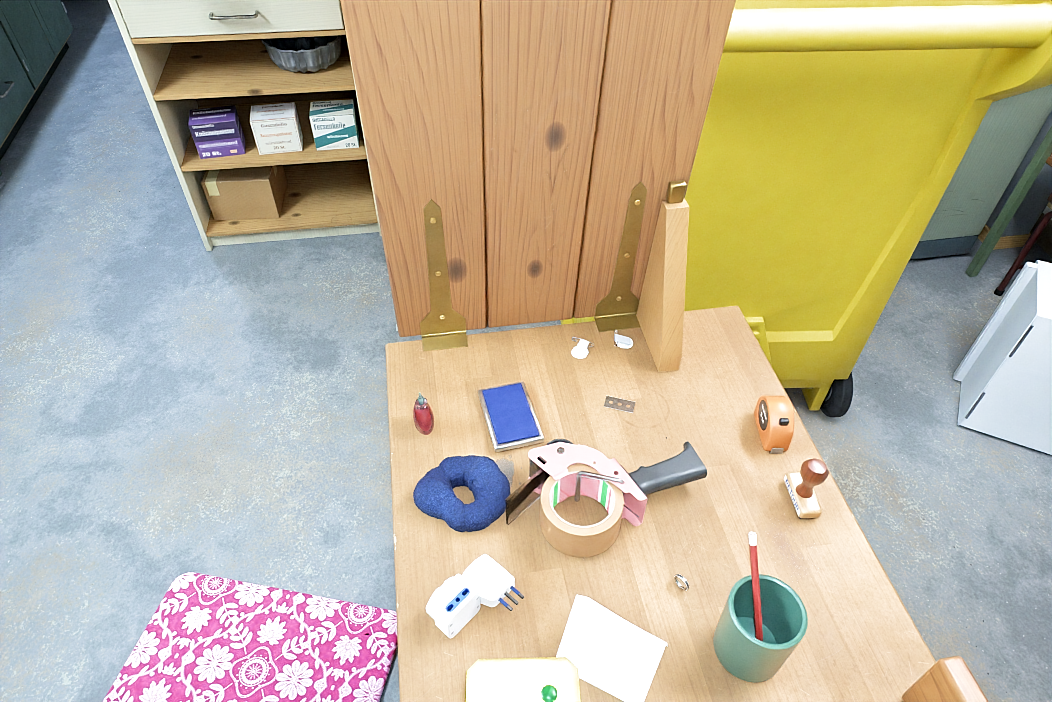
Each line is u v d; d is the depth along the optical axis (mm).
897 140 1558
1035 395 2059
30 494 2038
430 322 1120
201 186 2756
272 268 2727
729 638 757
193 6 2185
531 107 855
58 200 3004
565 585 861
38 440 2166
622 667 759
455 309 1109
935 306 2628
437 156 887
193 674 1691
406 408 1045
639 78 849
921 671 800
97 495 2038
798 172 1607
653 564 881
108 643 1756
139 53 2283
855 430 2230
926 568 1918
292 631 1760
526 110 857
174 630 1761
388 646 1738
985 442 2207
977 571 1915
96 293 2616
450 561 880
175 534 1956
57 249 2784
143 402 2270
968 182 2548
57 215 2933
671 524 919
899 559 1934
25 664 1723
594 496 932
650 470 923
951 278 2737
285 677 1687
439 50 782
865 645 818
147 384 2321
